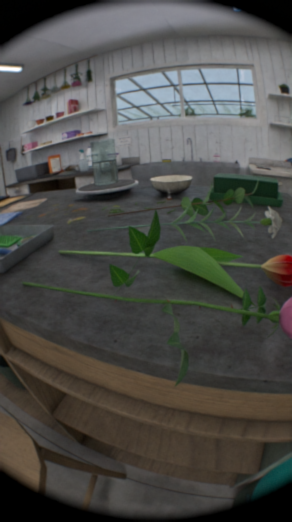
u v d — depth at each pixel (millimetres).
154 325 279
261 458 400
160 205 775
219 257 392
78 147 2964
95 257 457
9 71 1845
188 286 348
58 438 804
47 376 396
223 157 2432
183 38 1822
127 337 263
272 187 704
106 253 435
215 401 284
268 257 408
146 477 645
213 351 233
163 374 234
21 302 330
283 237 487
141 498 541
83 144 2920
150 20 1386
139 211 667
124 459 660
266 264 325
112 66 2256
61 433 751
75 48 1832
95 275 395
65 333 270
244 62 1769
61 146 3040
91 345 255
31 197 1286
